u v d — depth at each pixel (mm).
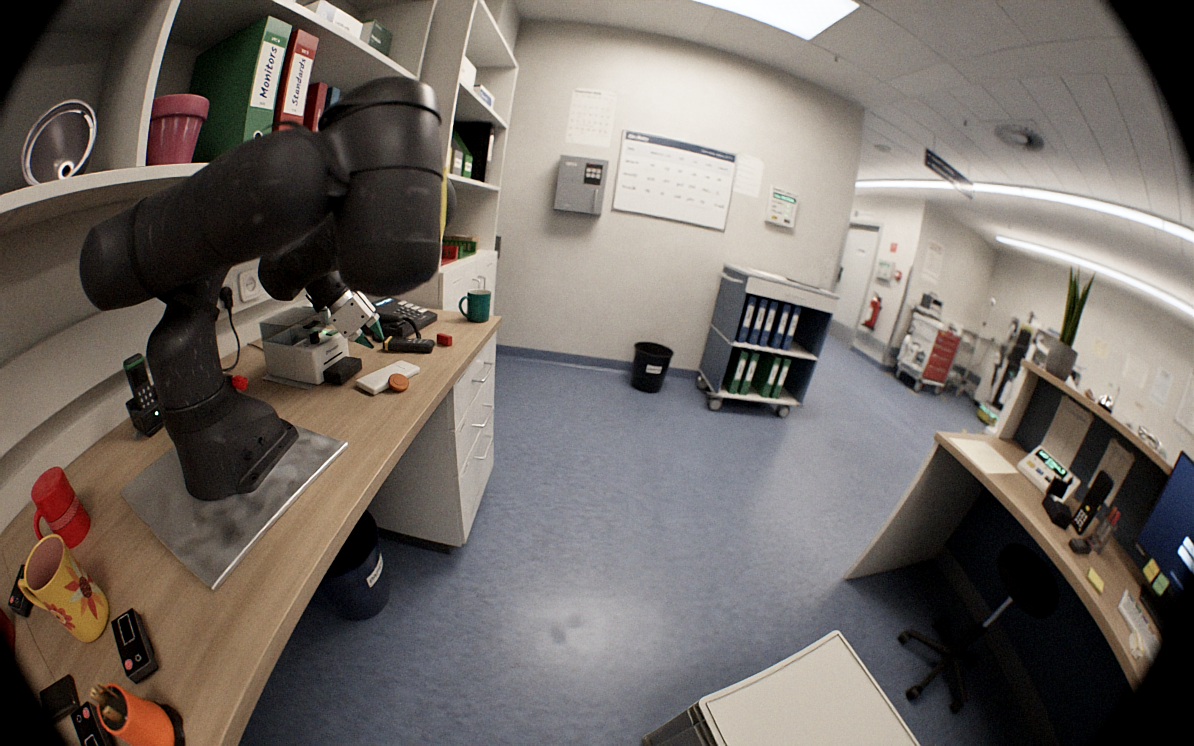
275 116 442
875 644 789
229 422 332
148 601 139
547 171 2238
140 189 236
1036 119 570
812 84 1834
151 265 169
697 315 2624
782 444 2096
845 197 2179
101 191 140
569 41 1836
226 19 229
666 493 1595
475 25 1024
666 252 2446
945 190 2483
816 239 2337
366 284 269
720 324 2392
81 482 168
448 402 855
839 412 2656
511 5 1485
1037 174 973
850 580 1097
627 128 2103
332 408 583
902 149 2177
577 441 1899
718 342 2395
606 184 2268
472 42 1188
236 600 214
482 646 830
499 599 996
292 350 605
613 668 817
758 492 1645
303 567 290
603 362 2790
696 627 960
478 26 1035
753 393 2419
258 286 727
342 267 263
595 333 2701
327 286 586
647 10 1492
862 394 3147
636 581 1132
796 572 1168
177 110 215
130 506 213
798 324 2479
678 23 1581
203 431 290
